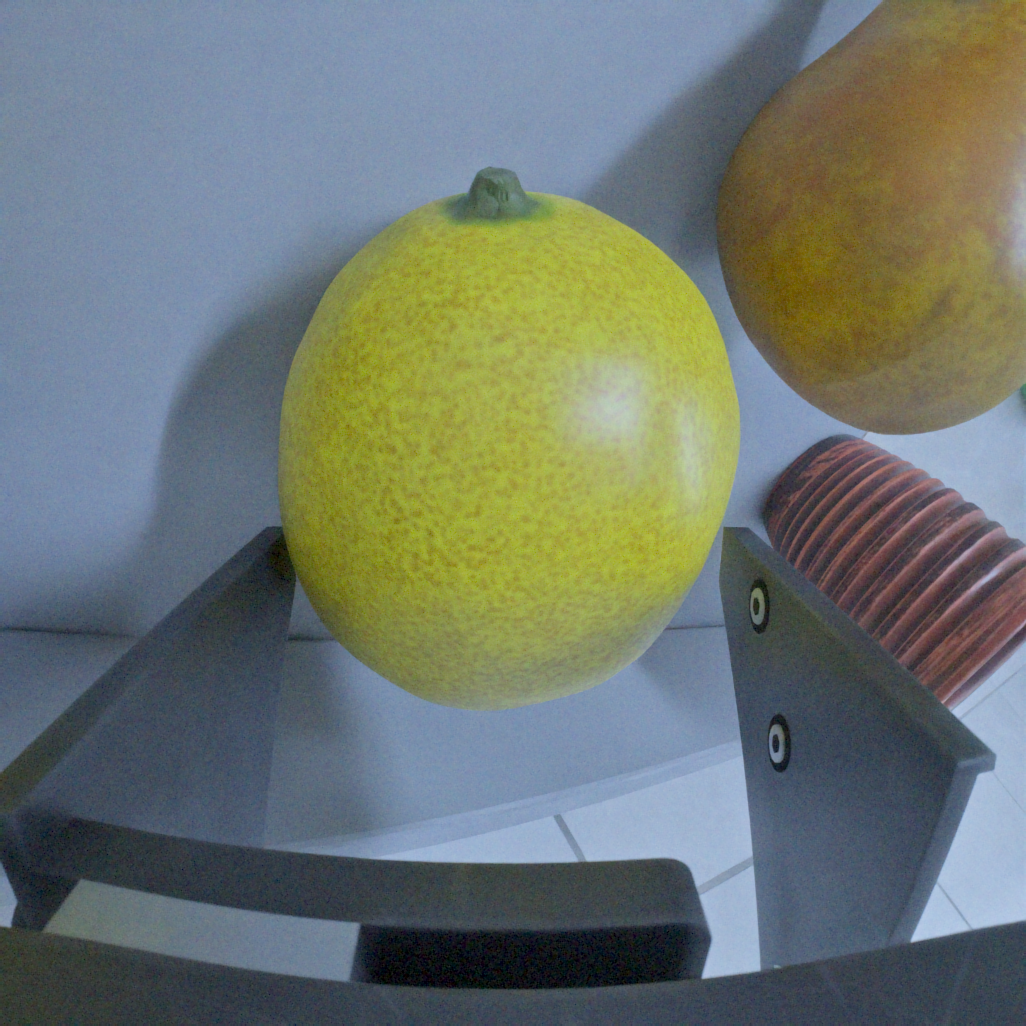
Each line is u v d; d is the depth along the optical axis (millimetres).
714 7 108
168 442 123
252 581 97
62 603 134
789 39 119
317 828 139
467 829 168
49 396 104
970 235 85
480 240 80
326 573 94
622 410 79
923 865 51
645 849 213
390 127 102
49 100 74
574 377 77
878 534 203
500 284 77
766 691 95
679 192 137
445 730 182
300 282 114
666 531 87
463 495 79
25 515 116
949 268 88
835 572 212
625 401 79
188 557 144
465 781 172
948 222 86
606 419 79
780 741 87
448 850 177
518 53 102
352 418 81
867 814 62
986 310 89
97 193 86
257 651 98
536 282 78
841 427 242
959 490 372
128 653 67
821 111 97
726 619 115
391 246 84
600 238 86
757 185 108
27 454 108
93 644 141
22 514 115
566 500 80
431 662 96
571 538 82
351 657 185
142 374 111
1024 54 81
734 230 116
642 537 86
